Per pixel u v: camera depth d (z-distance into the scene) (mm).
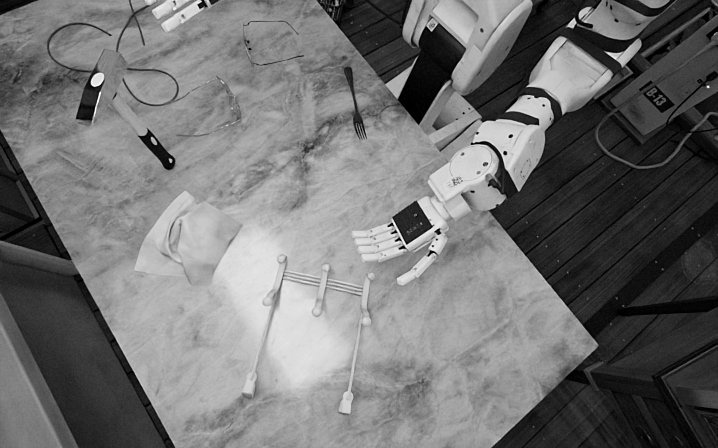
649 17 516
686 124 1990
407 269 841
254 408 732
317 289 809
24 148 836
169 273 788
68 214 804
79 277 1517
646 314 1547
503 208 1787
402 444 739
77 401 1101
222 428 717
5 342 560
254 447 713
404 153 923
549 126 719
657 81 1554
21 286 1186
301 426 731
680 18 2265
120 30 946
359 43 1980
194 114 899
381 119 945
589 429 1538
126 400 1341
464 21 784
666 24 2242
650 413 952
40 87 881
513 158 594
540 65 713
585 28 670
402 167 912
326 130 921
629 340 1661
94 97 565
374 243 693
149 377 730
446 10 797
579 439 1524
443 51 852
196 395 729
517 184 625
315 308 707
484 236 881
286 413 735
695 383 826
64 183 822
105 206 816
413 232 662
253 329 774
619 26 616
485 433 759
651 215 1853
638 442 1032
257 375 750
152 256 794
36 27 925
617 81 1978
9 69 886
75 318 1368
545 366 809
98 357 1349
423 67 942
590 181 1876
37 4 944
